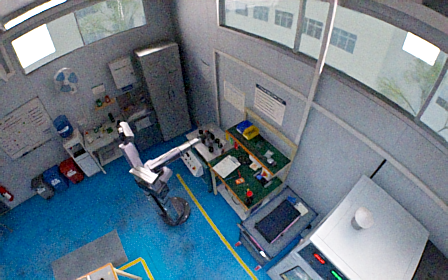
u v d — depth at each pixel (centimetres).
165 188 208.4
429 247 83.3
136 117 321.0
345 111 128.4
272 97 189.8
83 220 268.6
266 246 175.3
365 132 120.3
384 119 103.8
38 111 232.9
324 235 99.3
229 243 254.6
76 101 273.1
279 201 209.9
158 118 350.6
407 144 94.4
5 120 195.2
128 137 166.6
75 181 316.1
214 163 249.9
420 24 60.5
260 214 200.2
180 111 373.3
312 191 198.3
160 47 283.1
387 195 112.0
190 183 326.2
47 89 228.8
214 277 221.0
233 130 230.7
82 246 236.8
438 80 65.8
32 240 225.1
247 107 228.5
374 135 114.7
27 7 75.3
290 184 228.6
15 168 239.9
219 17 199.6
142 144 358.7
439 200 78.1
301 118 170.1
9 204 252.1
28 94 209.4
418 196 94.8
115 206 291.9
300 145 186.2
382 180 119.8
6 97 183.5
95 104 299.3
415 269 71.3
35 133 244.6
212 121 343.4
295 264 130.1
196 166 275.4
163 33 304.1
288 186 220.9
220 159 254.2
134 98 342.5
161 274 221.5
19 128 219.3
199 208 293.9
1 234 214.0
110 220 273.6
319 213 202.1
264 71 182.7
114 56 275.7
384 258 82.4
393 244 87.0
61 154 299.5
